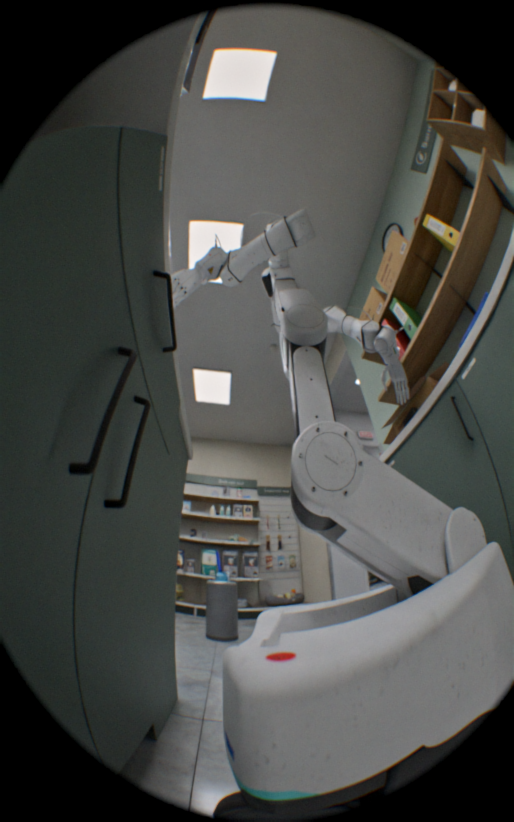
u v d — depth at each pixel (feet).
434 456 2.172
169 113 0.459
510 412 1.020
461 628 0.290
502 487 1.038
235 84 2.045
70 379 0.463
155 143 0.506
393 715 0.182
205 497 10.615
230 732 0.260
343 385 10.683
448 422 1.971
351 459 1.210
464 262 1.941
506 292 0.900
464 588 0.399
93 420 0.628
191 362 9.223
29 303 0.212
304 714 0.244
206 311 7.583
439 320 2.826
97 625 0.429
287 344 2.161
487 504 1.210
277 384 10.483
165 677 1.048
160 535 1.613
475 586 0.375
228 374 9.721
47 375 0.342
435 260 3.053
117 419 0.836
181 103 2.219
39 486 0.299
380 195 4.501
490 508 1.155
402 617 0.486
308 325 1.971
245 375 9.984
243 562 8.922
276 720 0.234
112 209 0.458
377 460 1.187
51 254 0.243
